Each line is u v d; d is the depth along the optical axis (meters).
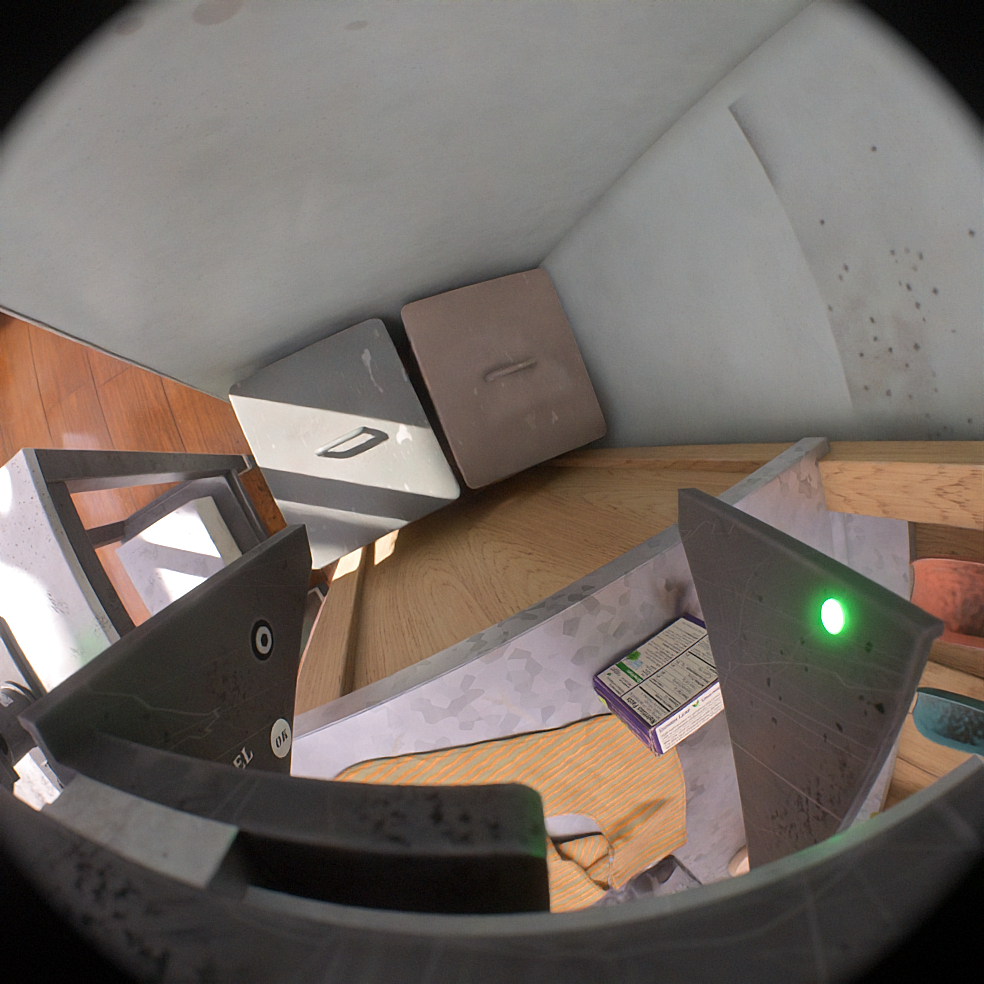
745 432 0.492
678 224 0.428
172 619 0.052
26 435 0.754
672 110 0.314
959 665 0.244
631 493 0.535
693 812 0.323
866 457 0.282
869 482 0.279
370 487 0.650
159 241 0.233
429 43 0.171
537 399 0.710
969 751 0.187
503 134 0.303
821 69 0.176
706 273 0.432
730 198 0.345
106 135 0.118
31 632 0.225
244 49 0.121
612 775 0.286
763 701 0.061
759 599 0.064
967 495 0.192
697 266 0.438
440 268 0.592
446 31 0.164
